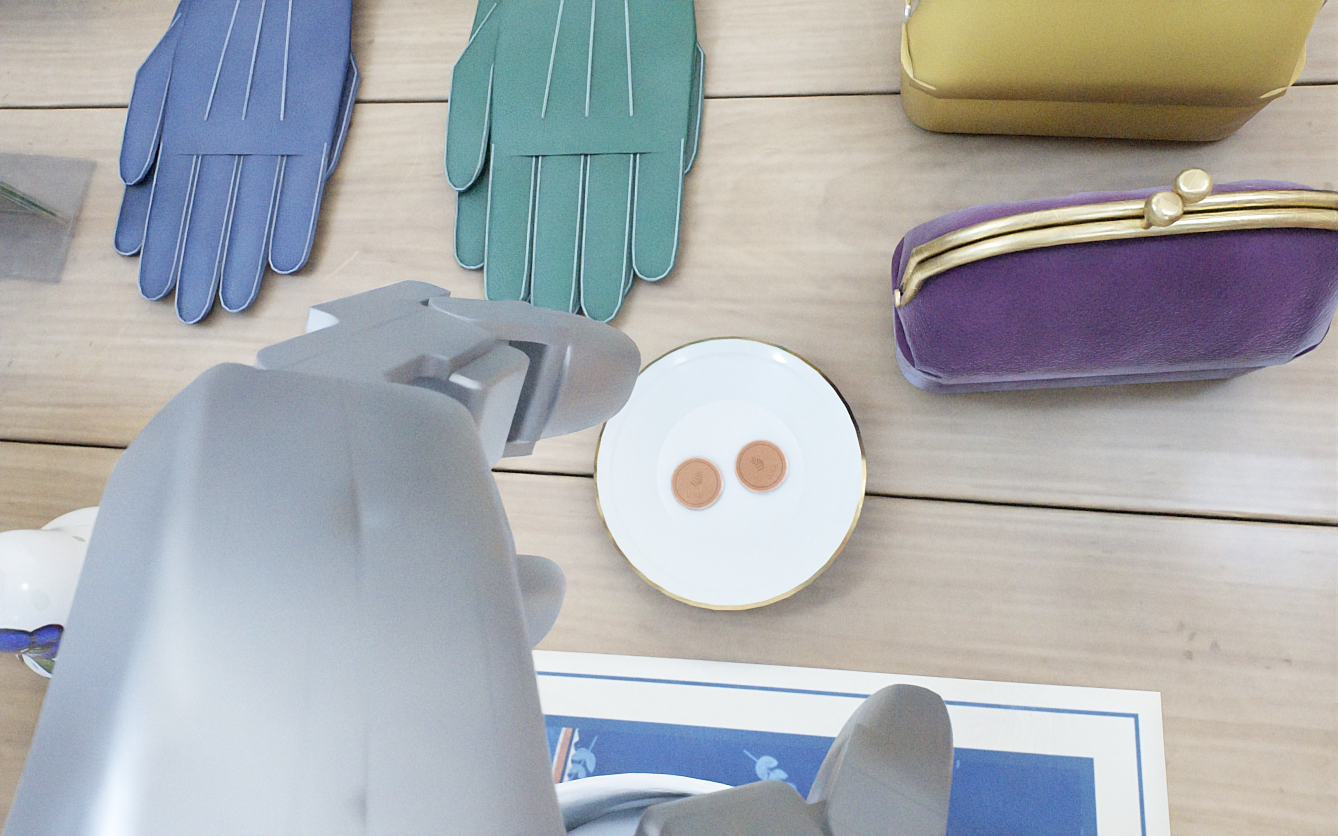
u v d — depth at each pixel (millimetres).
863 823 105
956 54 302
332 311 126
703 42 383
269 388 90
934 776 119
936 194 350
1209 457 311
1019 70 303
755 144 368
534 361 161
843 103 366
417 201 389
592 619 333
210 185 397
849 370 339
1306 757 285
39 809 59
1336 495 301
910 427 330
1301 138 331
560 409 165
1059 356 277
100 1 447
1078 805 292
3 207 411
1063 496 316
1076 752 296
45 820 58
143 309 400
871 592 319
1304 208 235
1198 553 304
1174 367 283
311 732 61
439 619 72
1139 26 282
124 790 55
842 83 368
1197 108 309
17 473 391
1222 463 309
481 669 71
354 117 405
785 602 323
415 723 65
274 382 92
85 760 58
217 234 392
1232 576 301
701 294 356
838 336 343
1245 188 248
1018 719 301
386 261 385
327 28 404
